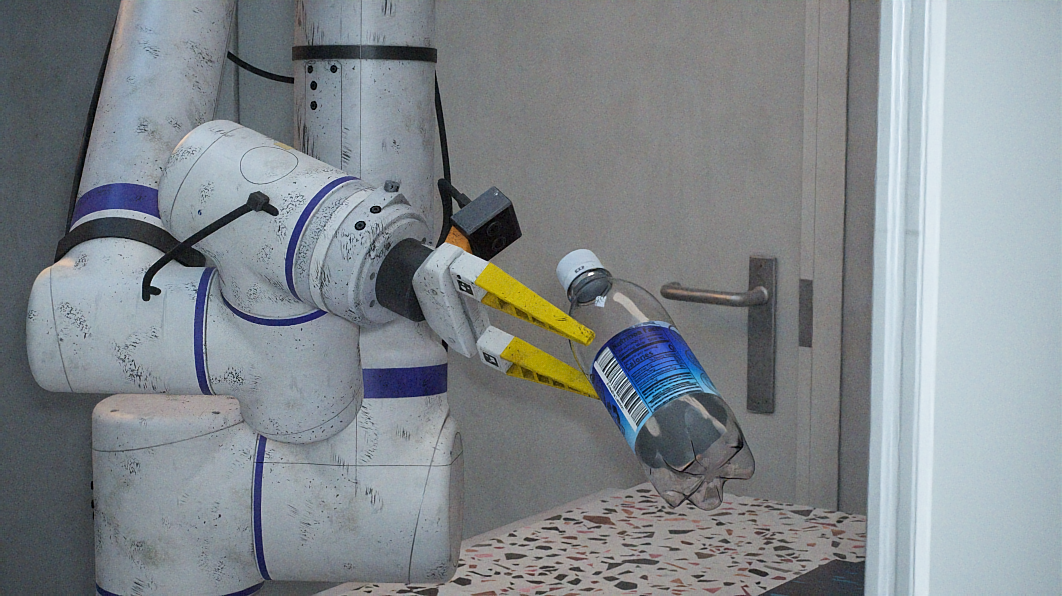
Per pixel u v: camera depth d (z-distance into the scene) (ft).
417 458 7.320
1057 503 3.245
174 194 5.979
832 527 9.914
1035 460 3.170
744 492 11.405
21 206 12.523
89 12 12.781
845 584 9.095
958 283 2.924
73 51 12.715
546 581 9.138
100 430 7.411
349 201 5.799
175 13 6.796
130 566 7.398
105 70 6.801
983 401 3.017
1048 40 3.073
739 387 11.343
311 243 5.776
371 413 7.284
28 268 12.604
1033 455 3.163
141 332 6.151
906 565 2.948
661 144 11.408
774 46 10.995
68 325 6.165
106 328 6.158
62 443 12.925
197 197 5.940
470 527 12.367
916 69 2.852
